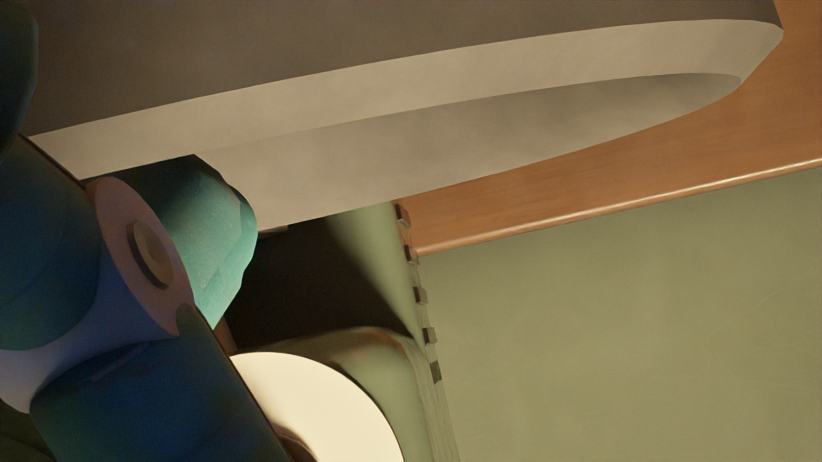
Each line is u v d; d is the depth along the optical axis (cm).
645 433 79.9
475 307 80.4
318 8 21.4
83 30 21.3
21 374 15.1
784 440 79.6
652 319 80.0
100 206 15.0
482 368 80.3
